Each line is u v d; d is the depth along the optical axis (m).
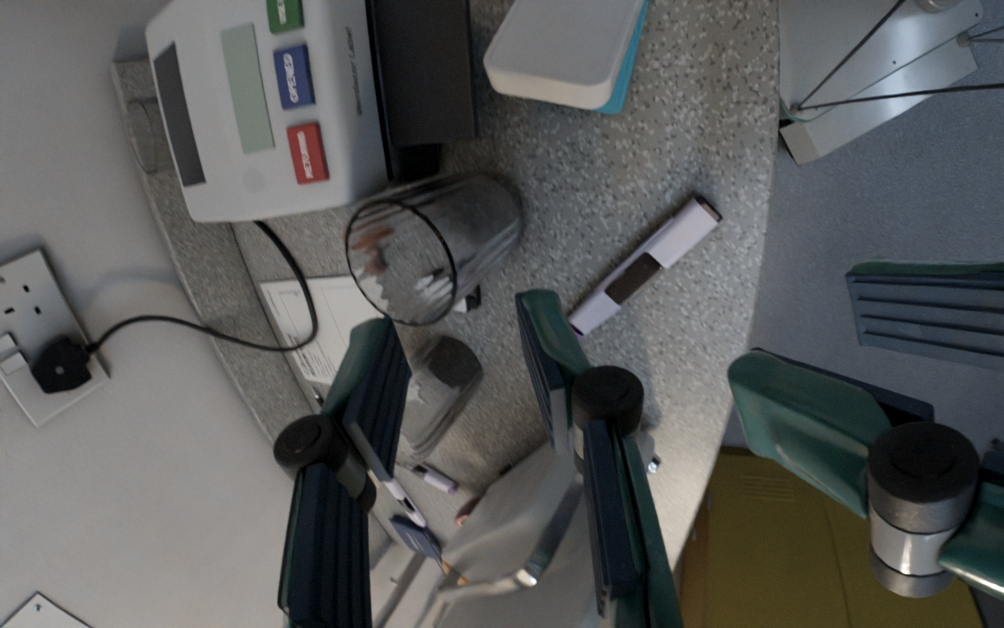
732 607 0.768
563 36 0.124
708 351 0.230
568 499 0.222
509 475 0.344
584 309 0.237
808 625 0.656
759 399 0.066
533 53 0.125
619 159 0.197
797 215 0.868
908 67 0.492
